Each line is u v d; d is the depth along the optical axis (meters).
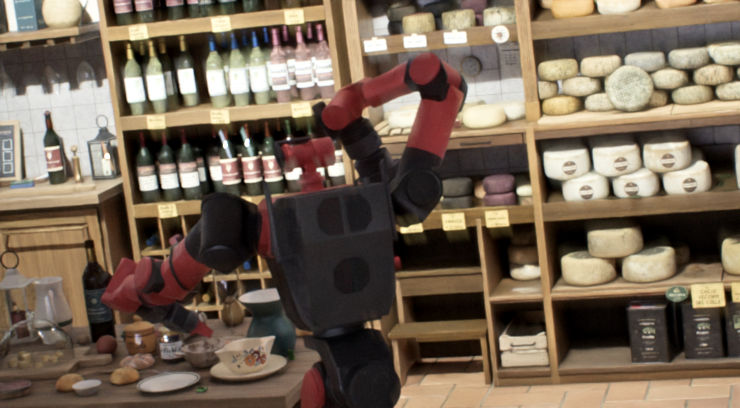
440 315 7.092
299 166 3.730
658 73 6.342
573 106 6.455
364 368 3.545
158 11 6.972
